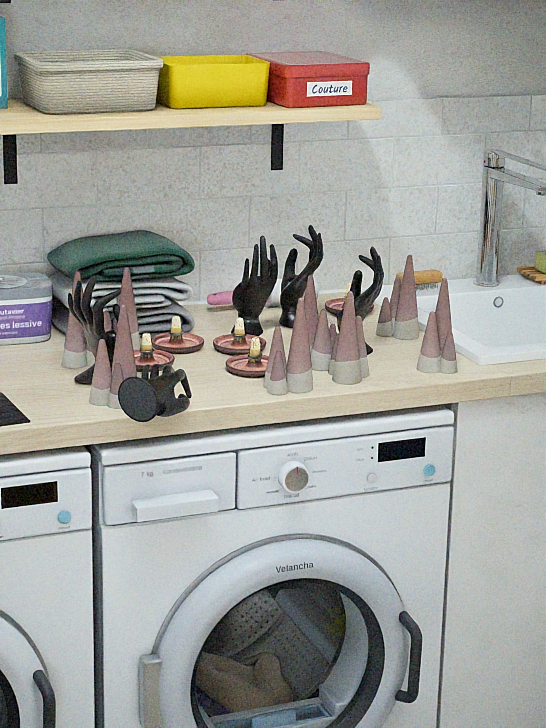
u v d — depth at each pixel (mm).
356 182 3046
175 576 2470
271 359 2502
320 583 2545
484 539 2700
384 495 2572
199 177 2924
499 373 2615
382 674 2623
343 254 3081
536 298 3110
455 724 2793
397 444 2547
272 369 2481
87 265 2694
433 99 3056
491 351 2678
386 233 3103
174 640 2461
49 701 2354
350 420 2525
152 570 2452
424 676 2709
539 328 3130
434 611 2677
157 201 2907
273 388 2481
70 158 2822
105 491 2384
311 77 2714
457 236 3164
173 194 2914
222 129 2913
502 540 2715
